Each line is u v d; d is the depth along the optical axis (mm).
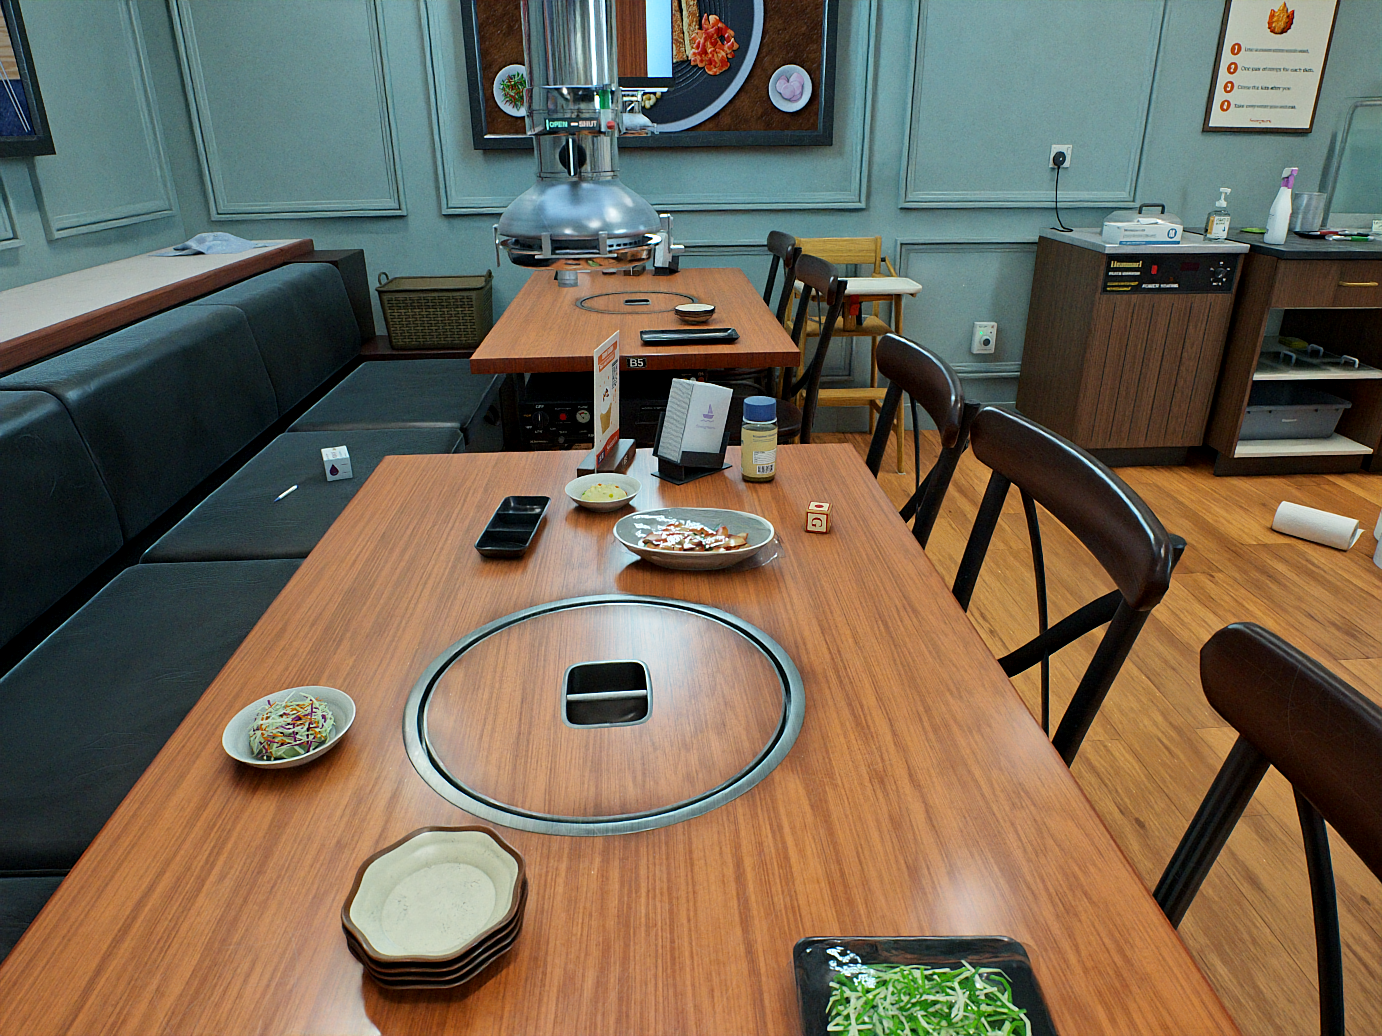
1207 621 2406
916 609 1029
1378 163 3592
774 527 1243
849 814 722
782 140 3357
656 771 775
